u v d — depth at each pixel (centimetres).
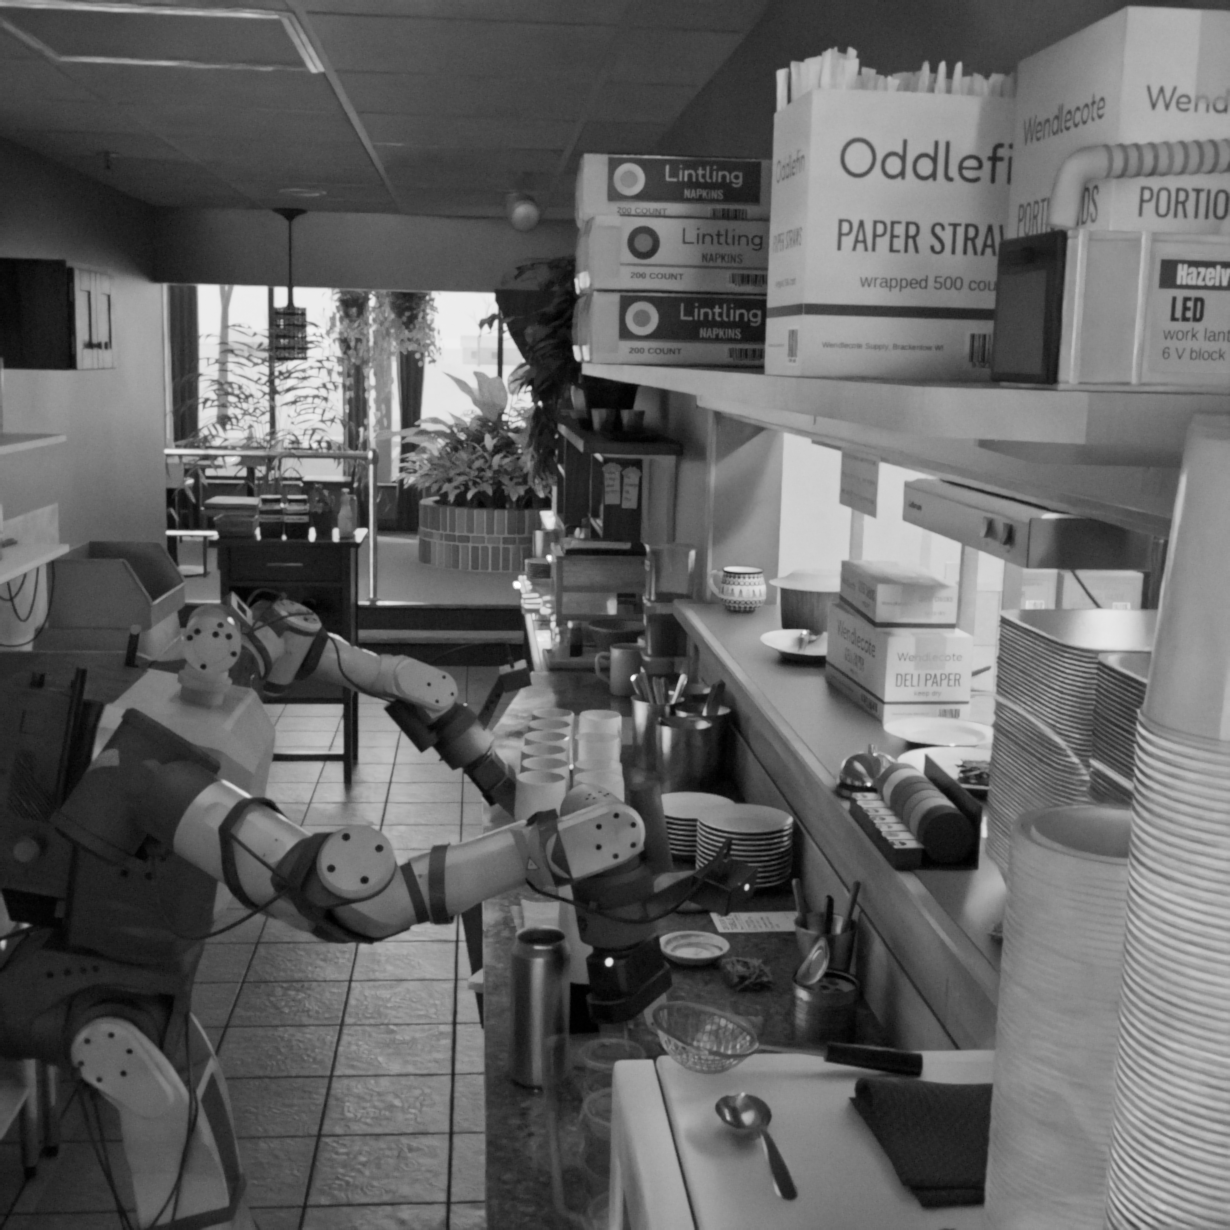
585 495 607.6
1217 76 87.9
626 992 164.4
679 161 247.8
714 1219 93.4
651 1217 93.8
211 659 182.6
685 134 389.3
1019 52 148.8
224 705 188.7
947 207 114.9
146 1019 189.1
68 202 553.9
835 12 226.1
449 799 638.9
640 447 386.2
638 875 164.4
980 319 116.6
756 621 317.4
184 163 531.8
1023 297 78.6
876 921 194.6
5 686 177.0
